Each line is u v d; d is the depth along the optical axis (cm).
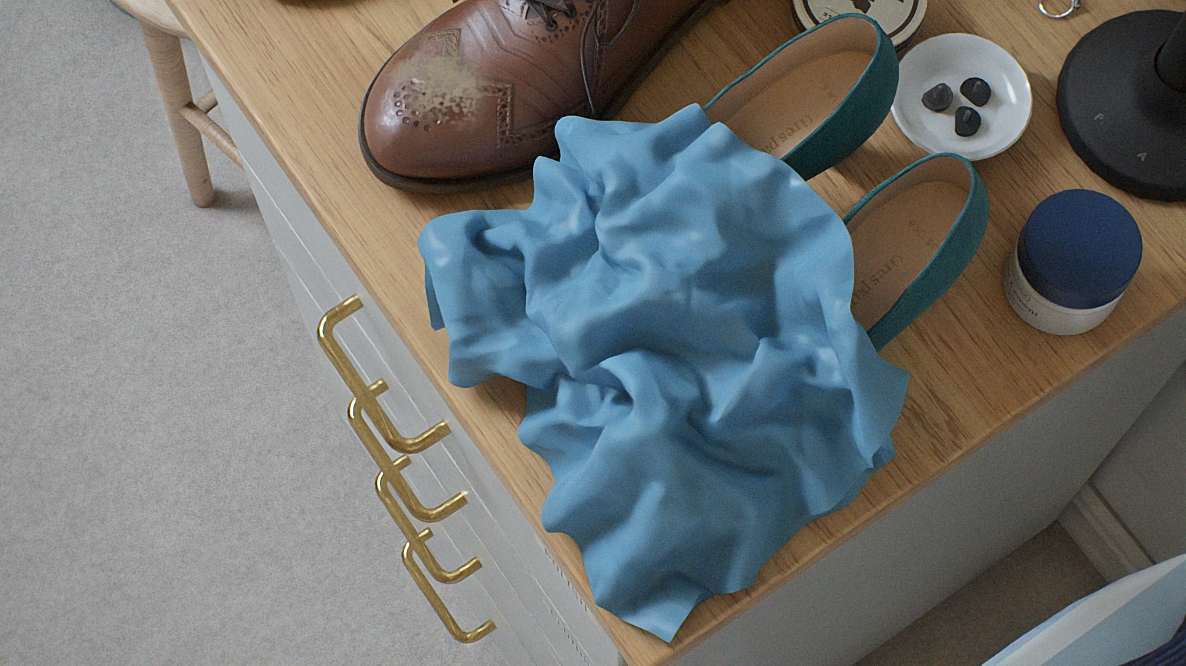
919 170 99.4
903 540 133.8
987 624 186.5
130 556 189.7
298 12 113.3
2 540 190.4
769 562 101.1
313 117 110.8
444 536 158.0
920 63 110.6
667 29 109.9
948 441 103.4
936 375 104.7
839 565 125.0
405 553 165.4
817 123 103.1
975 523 151.3
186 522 190.8
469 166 106.6
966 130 109.1
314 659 185.8
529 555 114.6
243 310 199.0
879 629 172.8
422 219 108.4
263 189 129.7
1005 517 160.6
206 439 194.0
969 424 103.7
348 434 194.0
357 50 112.3
